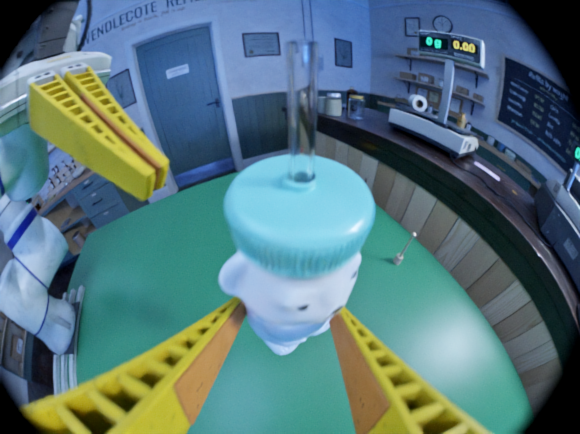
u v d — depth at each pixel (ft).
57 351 0.487
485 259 1.000
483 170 1.272
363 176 2.542
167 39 3.230
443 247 1.536
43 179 0.322
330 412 0.631
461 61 0.650
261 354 0.944
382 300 1.114
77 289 1.213
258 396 0.742
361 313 1.074
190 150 6.681
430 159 1.346
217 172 7.853
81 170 3.279
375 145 2.026
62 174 3.529
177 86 4.748
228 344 0.210
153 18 2.184
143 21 2.073
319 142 3.285
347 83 6.798
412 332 0.891
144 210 2.233
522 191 0.945
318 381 0.790
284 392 0.757
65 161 3.507
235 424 0.596
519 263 0.579
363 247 1.482
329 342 0.965
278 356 0.930
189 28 3.229
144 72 3.714
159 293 1.273
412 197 1.818
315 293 0.165
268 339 0.323
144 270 1.452
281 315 0.177
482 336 0.635
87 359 0.680
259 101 6.187
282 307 0.165
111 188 4.054
